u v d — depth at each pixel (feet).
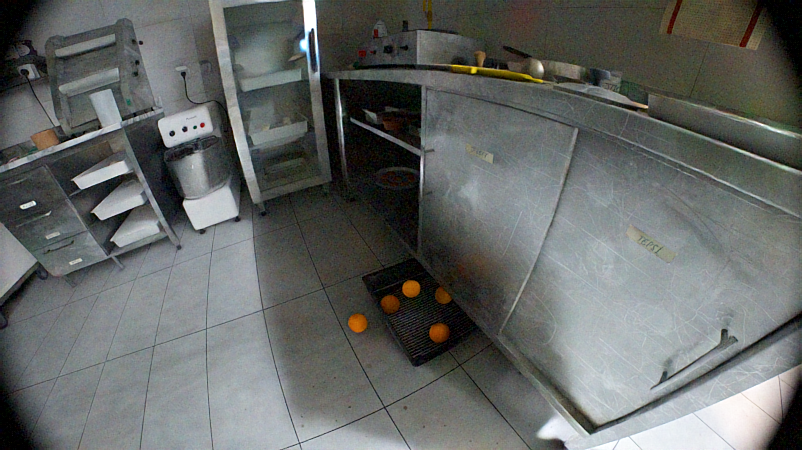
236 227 4.943
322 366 2.633
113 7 2.603
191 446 1.612
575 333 1.493
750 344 0.514
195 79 4.455
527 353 2.022
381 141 5.385
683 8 1.071
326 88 4.680
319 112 4.560
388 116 3.995
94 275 3.444
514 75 1.271
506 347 2.175
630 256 1.043
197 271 3.804
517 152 1.520
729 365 0.574
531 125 1.347
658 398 0.916
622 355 1.147
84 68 2.506
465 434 1.967
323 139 4.910
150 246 4.359
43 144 1.930
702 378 0.691
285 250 4.336
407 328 3.093
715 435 1.268
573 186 1.288
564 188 1.351
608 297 1.213
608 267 1.186
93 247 3.041
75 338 2.243
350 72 3.209
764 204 0.422
